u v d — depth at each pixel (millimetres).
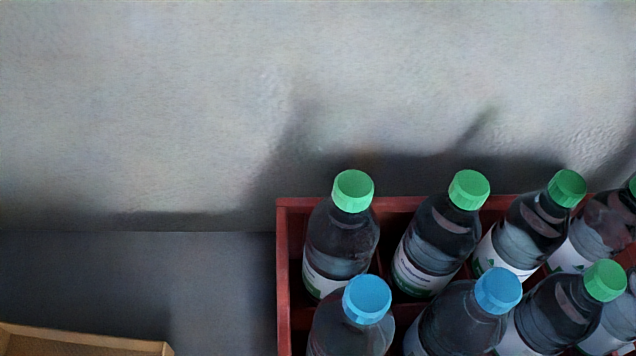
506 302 273
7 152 450
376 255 451
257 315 483
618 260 454
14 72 362
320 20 351
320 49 375
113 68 373
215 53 371
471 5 343
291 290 492
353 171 329
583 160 532
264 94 414
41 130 427
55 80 376
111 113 418
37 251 502
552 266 461
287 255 389
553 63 397
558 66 400
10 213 553
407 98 429
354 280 276
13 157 458
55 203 539
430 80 410
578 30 364
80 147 455
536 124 470
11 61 352
